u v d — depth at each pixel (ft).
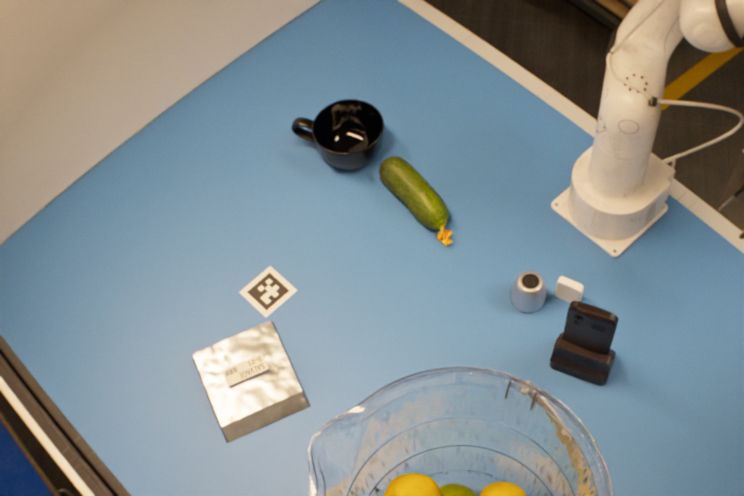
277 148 4.951
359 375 4.459
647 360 4.495
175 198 4.836
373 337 4.532
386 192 4.840
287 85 5.119
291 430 4.357
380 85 5.113
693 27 3.430
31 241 4.751
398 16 5.320
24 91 4.157
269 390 4.357
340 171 4.891
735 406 4.410
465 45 5.243
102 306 4.599
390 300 4.606
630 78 3.965
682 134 8.199
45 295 4.626
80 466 2.171
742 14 3.314
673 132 8.206
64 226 4.782
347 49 5.220
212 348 4.438
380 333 4.540
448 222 4.772
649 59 4.018
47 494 4.318
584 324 4.089
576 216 4.697
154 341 4.525
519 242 4.730
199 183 4.870
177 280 4.650
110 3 4.187
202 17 4.755
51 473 7.000
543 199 4.828
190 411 4.390
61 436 2.215
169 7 4.517
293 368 4.421
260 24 5.143
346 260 4.689
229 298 4.611
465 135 4.980
